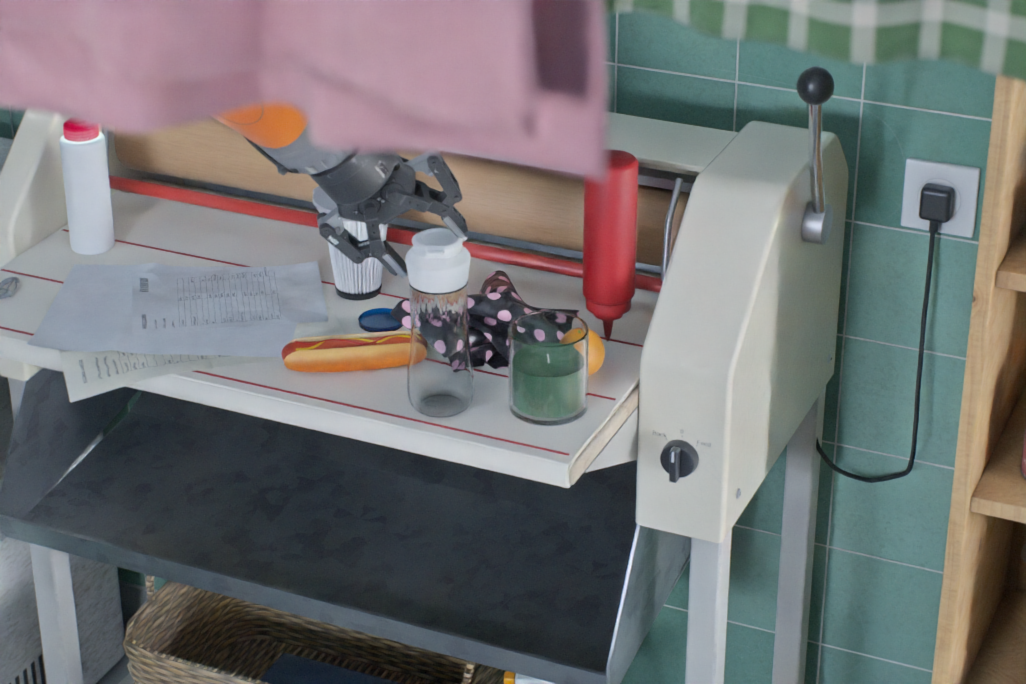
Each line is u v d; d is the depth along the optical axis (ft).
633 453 7.194
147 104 2.331
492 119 2.082
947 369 8.191
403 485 8.500
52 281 7.832
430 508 8.365
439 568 8.049
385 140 2.221
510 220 7.799
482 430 6.835
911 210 7.940
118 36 2.157
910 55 3.257
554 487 8.384
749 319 6.999
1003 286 6.806
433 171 6.502
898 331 8.210
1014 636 8.139
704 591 7.383
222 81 2.356
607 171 6.998
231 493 8.512
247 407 7.068
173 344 7.369
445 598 7.900
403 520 8.309
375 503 8.410
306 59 2.203
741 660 9.205
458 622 7.782
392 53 2.098
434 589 7.947
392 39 2.089
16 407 8.415
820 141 7.148
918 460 8.416
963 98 7.699
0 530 8.320
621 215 7.076
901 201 7.973
